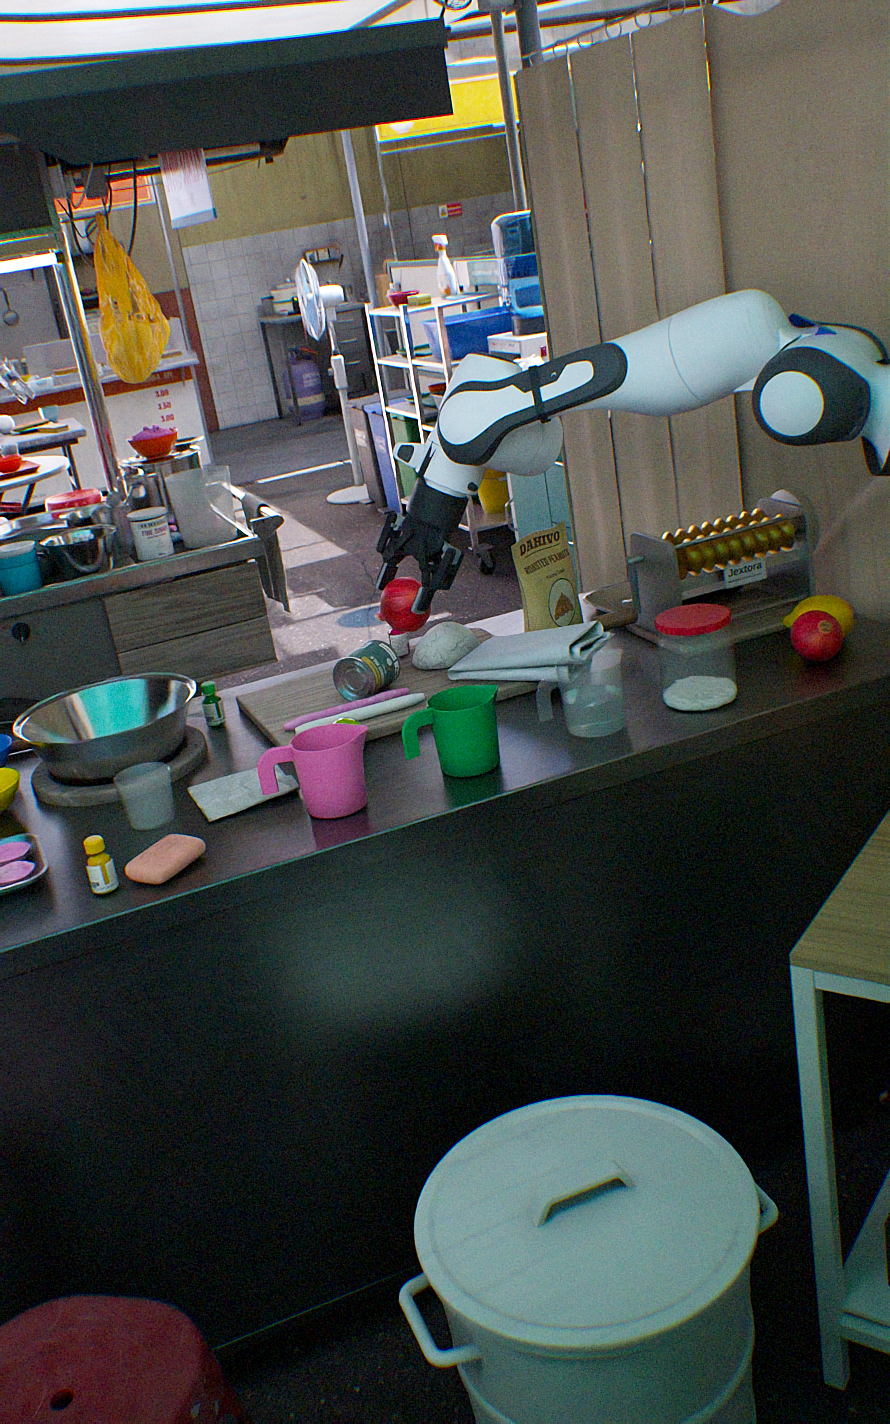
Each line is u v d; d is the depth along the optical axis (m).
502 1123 1.660
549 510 4.760
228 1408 1.396
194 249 10.845
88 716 2.075
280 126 2.819
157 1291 1.745
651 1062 1.932
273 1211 1.775
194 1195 1.727
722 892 1.895
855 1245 1.768
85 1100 1.638
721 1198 1.483
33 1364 1.396
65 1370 1.383
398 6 6.219
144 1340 1.403
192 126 2.754
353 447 7.579
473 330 5.388
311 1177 1.781
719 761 1.834
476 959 1.782
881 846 1.688
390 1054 1.774
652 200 2.460
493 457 1.622
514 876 1.768
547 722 1.893
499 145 11.483
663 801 1.820
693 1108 1.982
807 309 2.175
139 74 2.699
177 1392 1.330
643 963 1.880
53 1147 1.640
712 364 1.469
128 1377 1.360
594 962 1.850
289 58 2.789
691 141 2.296
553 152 2.726
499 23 5.338
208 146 2.775
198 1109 1.696
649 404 1.528
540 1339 1.342
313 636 5.232
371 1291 1.865
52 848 1.762
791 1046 2.018
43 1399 1.354
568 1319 1.361
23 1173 1.635
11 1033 1.583
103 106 2.687
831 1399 1.711
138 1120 1.671
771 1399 1.725
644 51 2.358
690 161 2.313
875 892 1.589
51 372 8.653
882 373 1.399
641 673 2.015
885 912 1.546
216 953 1.648
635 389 1.513
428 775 1.786
